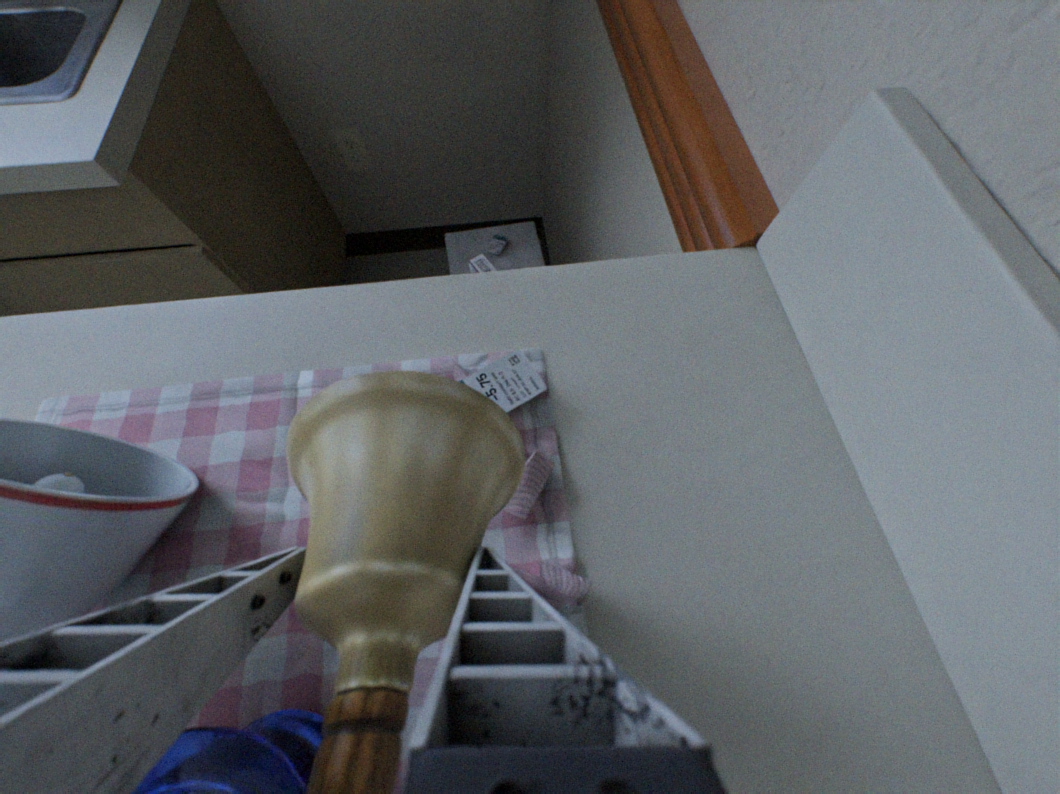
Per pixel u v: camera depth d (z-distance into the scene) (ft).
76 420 0.668
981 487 0.465
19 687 0.174
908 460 0.546
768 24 0.787
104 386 0.695
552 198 3.544
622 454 0.646
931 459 0.516
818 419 0.669
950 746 0.501
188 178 2.075
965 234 0.453
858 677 0.529
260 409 0.674
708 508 0.613
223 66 2.477
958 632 0.508
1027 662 0.441
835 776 0.490
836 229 0.618
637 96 1.344
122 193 1.832
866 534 0.598
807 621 0.554
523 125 3.414
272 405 0.677
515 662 0.217
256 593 0.287
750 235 0.803
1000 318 0.430
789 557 0.585
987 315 0.441
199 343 0.728
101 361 0.714
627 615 0.557
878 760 0.496
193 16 2.259
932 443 0.513
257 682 0.524
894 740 0.503
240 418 0.669
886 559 0.584
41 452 0.550
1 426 0.509
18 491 0.390
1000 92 0.454
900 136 0.511
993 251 0.432
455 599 0.306
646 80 1.180
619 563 0.583
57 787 0.165
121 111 1.732
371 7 2.592
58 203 1.843
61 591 0.442
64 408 0.676
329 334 0.735
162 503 0.492
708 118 0.919
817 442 0.653
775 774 0.490
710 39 0.980
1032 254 0.429
